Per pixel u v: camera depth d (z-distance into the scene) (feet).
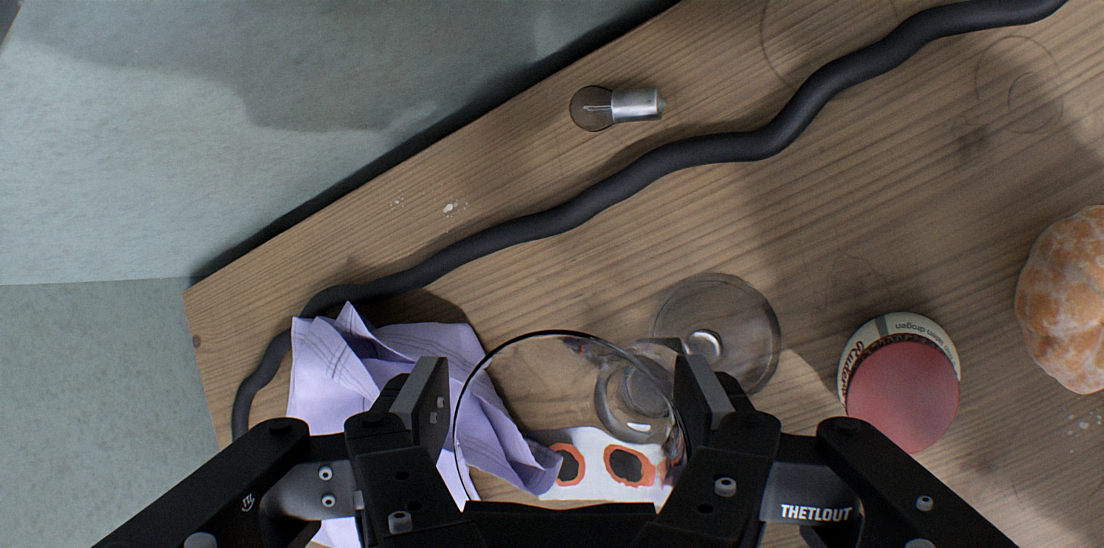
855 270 0.785
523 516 0.299
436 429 0.488
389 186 1.293
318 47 0.903
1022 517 0.583
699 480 0.284
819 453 0.333
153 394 1.610
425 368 0.510
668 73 0.969
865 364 0.644
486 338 1.137
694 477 0.287
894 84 0.765
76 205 1.122
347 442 0.386
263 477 0.342
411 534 0.249
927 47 0.736
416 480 0.306
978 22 0.664
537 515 0.299
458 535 0.246
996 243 0.667
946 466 0.671
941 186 0.720
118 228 1.308
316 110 1.095
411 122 1.284
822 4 0.829
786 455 0.345
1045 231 0.559
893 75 0.766
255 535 0.328
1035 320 0.527
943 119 0.721
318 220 1.411
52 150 0.903
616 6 1.069
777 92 0.867
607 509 0.303
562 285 1.056
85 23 0.668
